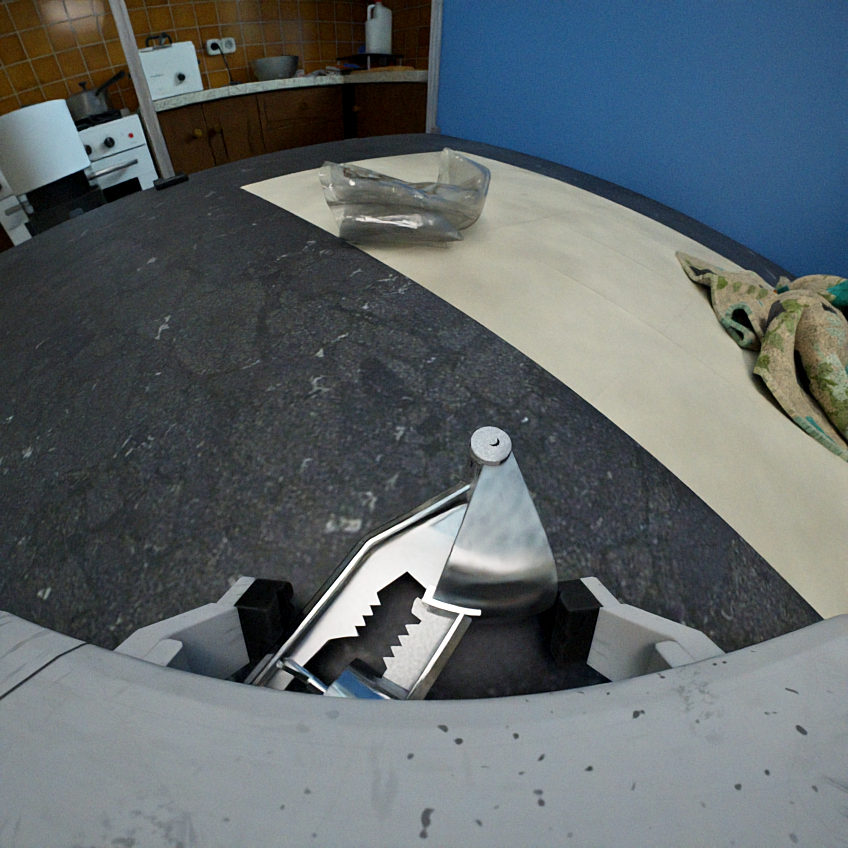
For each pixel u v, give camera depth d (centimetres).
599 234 30.0
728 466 13.2
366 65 149.2
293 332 17.9
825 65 18.1
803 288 20.0
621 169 47.5
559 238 28.0
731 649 8.5
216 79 115.3
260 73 113.2
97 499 11.5
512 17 41.9
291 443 13.6
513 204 33.5
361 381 15.7
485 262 23.5
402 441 13.8
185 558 10.5
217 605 7.2
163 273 23.3
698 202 40.7
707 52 26.8
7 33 53.8
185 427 13.9
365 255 23.7
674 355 18.2
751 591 9.7
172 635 5.8
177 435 13.6
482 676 8.7
